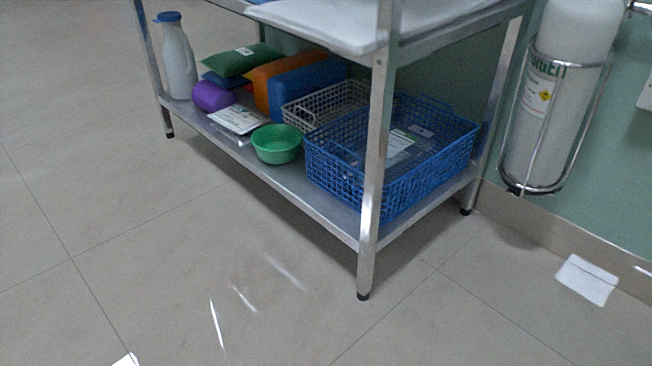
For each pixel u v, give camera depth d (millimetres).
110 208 1131
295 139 1058
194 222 1090
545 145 786
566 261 994
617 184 848
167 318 867
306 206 906
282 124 1060
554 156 801
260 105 1190
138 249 1016
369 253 810
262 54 1349
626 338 838
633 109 773
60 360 794
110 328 848
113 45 2068
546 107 739
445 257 1002
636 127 781
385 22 546
